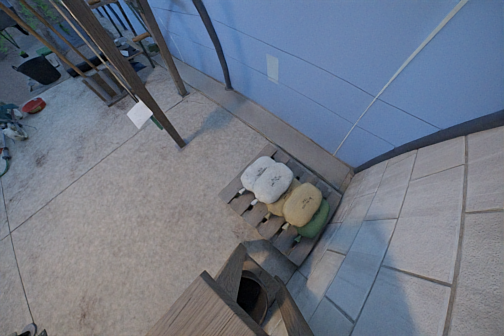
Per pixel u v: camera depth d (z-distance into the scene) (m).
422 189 0.467
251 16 0.705
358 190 0.948
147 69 1.833
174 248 0.932
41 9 3.904
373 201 0.700
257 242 0.972
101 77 1.349
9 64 2.213
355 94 0.701
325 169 1.211
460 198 0.334
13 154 1.207
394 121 0.663
